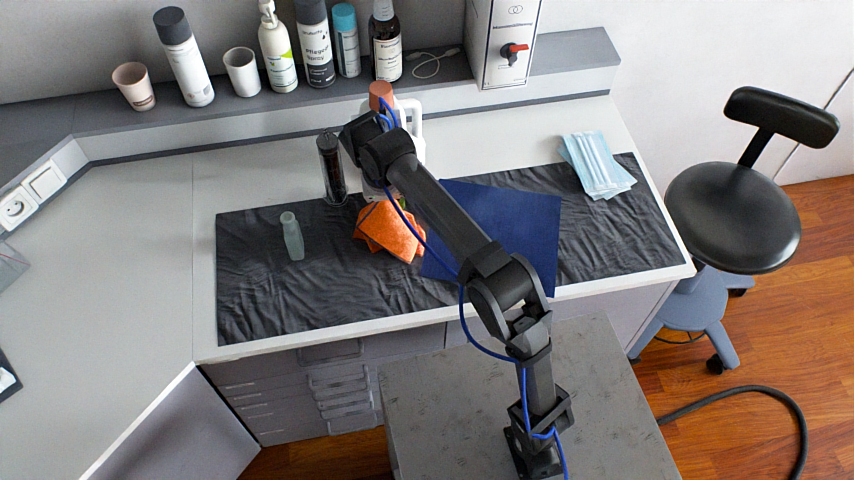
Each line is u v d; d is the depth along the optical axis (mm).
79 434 1134
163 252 1347
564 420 996
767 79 1894
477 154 1507
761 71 1858
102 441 1129
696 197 1703
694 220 1661
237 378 1375
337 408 1545
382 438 1921
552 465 1034
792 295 2208
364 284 1310
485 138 1535
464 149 1515
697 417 1968
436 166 1485
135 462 1264
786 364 2067
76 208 1406
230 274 1319
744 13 1648
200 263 1334
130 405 1166
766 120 1632
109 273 1317
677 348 2094
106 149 1435
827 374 2049
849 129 2224
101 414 1155
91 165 1464
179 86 1451
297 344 1245
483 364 1198
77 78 1406
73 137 1380
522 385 886
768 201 1700
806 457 1885
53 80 1397
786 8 1661
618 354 1212
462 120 1566
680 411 1958
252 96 1436
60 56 1351
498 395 1165
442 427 1132
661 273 1336
